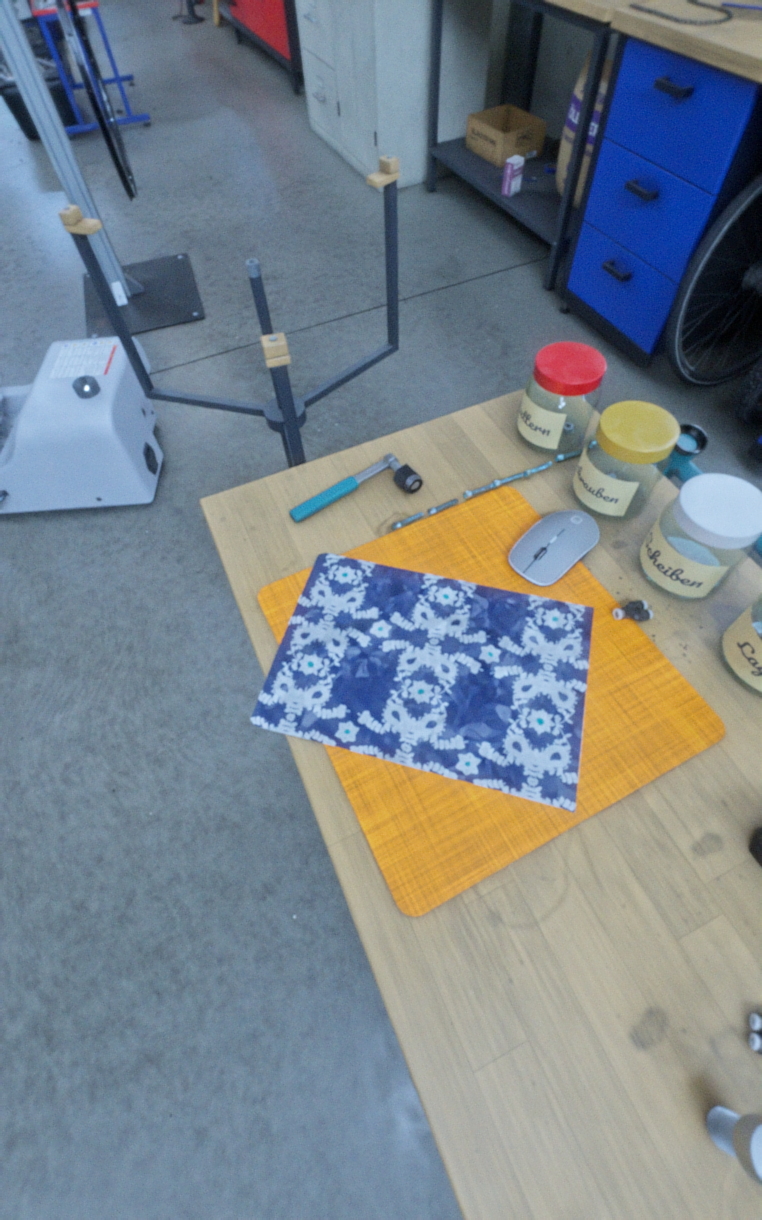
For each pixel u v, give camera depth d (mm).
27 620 1590
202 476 1874
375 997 1076
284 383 765
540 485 639
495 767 464
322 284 2505
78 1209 937
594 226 1952
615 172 1793
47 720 1420
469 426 699
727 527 471
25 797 1316
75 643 1541
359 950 1119
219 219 2902
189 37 4804
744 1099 349
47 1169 965
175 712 1416
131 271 2629
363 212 2870
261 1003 1079
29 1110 1009
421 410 2006
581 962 391
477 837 437
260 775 1319
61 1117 1002
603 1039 368
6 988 1112
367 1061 1024
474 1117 350
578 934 400
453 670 514
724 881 414
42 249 2812
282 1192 936
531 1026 373
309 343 2263
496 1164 338
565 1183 332
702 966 387
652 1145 339
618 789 451
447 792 456
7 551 1734
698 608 541
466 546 593
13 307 2521
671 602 547
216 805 1286
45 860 1238
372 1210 920
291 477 664
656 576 540
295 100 3825
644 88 1602
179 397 1251
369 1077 1012
